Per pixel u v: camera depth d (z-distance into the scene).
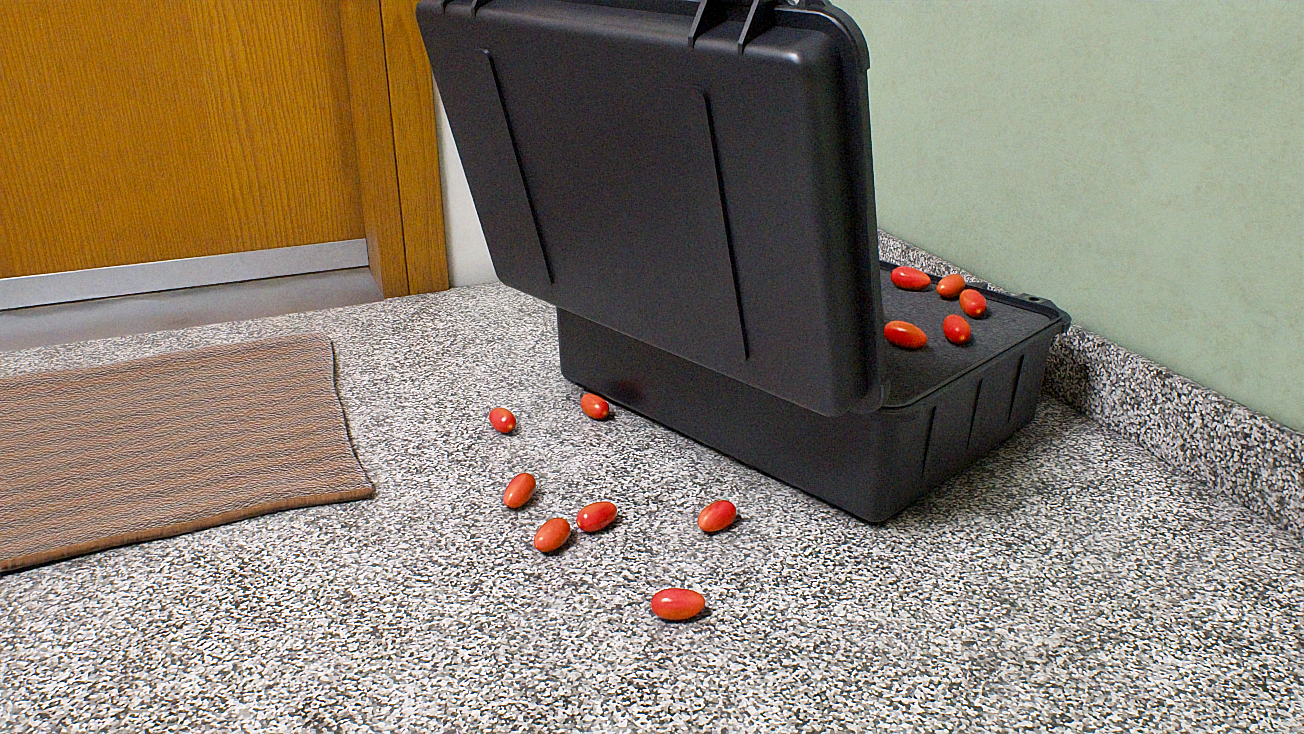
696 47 0.703
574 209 0.911
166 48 1.328
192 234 1.425
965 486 0.987
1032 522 0.932
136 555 0.886
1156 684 0.746
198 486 0.976
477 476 1.003
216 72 1.360
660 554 0.886
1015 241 1.191
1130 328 1.057
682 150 0.767
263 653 0.774
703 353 0.887
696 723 0.709
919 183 1.337
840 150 0.695
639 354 1.069
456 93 0.947
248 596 0.835
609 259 0.913
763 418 0.968
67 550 0.876
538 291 1.034
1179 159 0.973
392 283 1.426
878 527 0.924
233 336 1.312
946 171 1.284
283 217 1.461
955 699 0.731
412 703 0.726
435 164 1.386
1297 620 0.811
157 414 1.107
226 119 1.385
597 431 1.085
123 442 1.052
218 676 0.752
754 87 0.683
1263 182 0.900
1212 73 0.929
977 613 0.816
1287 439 0.904
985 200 1.227
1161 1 0.966
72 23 1.280
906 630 0.797
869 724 0.709
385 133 1.346
